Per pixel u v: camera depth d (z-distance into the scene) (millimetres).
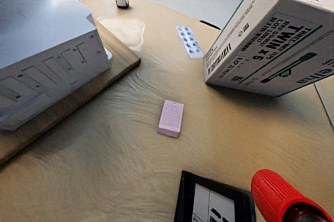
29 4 109
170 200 127
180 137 162
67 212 108
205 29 313
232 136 177
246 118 199
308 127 214
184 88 204
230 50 155
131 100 174
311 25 113
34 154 123
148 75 202
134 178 130
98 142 140
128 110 166
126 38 237
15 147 115
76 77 143
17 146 116
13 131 121
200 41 283
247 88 219
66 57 117
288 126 207
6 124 112
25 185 111
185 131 167
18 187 110
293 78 182
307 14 105
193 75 224
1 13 96
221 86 224
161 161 143
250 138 182
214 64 193
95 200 115
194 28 306
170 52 243
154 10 311
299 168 173
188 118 178
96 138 141
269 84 202
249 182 150
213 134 173
